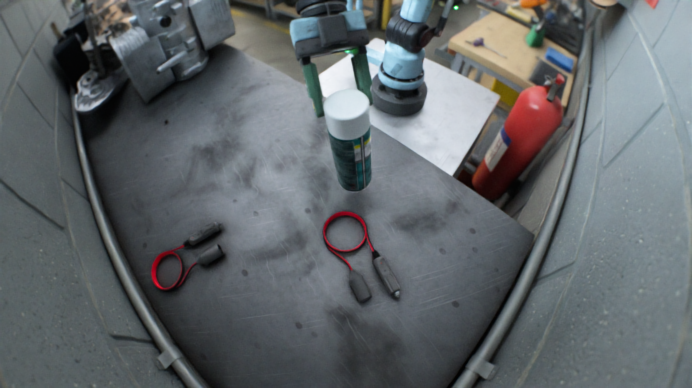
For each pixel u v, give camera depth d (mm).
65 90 628
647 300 130
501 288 447
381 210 526
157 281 429
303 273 459
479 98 787
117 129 635
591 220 319
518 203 915
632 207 225
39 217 218
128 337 267
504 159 962
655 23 275
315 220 511
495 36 1157
